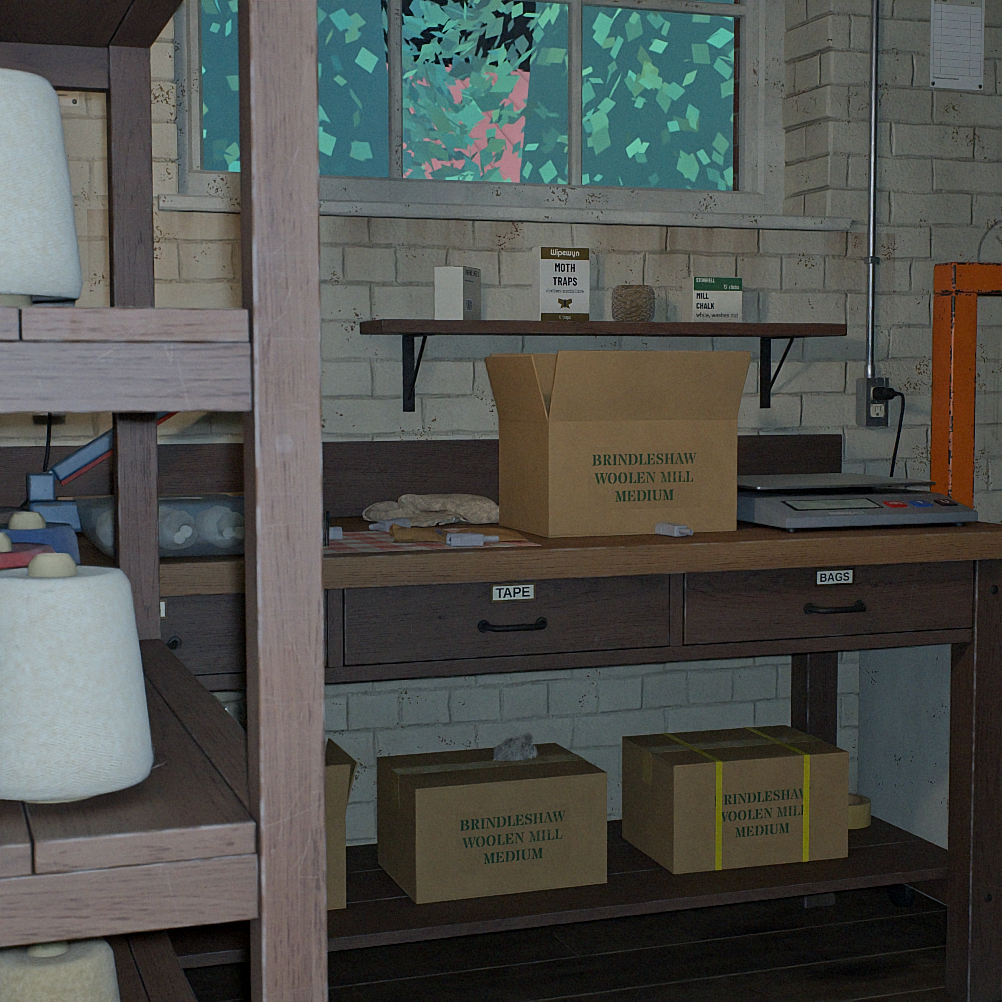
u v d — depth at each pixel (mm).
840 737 3691
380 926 2762
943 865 3099
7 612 1120
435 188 3501
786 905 3619
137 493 1856
